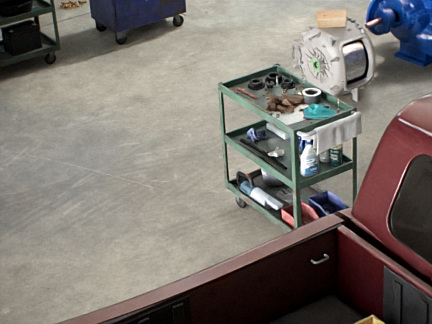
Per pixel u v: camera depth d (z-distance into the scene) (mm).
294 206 5803
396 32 8020
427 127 3585
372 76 7565
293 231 3856
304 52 7655
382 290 3733
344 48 7420
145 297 3563
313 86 6015
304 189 6374
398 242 3697
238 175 6378
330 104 5889
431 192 3622
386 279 3680
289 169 5945
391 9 7807
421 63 8059
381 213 3770
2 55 8445
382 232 3771
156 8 8813
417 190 4104
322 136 5568
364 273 3800
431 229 3623
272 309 3848
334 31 7453
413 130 3627
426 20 7850
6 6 8197
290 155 6082
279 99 5915
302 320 3826
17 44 8392
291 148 5633
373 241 3824
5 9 8220
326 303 3904
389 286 3677
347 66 7430
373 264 3730
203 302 3646
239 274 3688
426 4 7862
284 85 6099
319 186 6318
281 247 3768
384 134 3747
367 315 3874
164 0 8811
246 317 3790
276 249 3759
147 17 8799
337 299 3925
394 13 7798
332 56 7394
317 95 5874
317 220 3910
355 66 7472
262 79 6226
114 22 8646
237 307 3746
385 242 3762
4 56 8425
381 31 7844
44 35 8666
